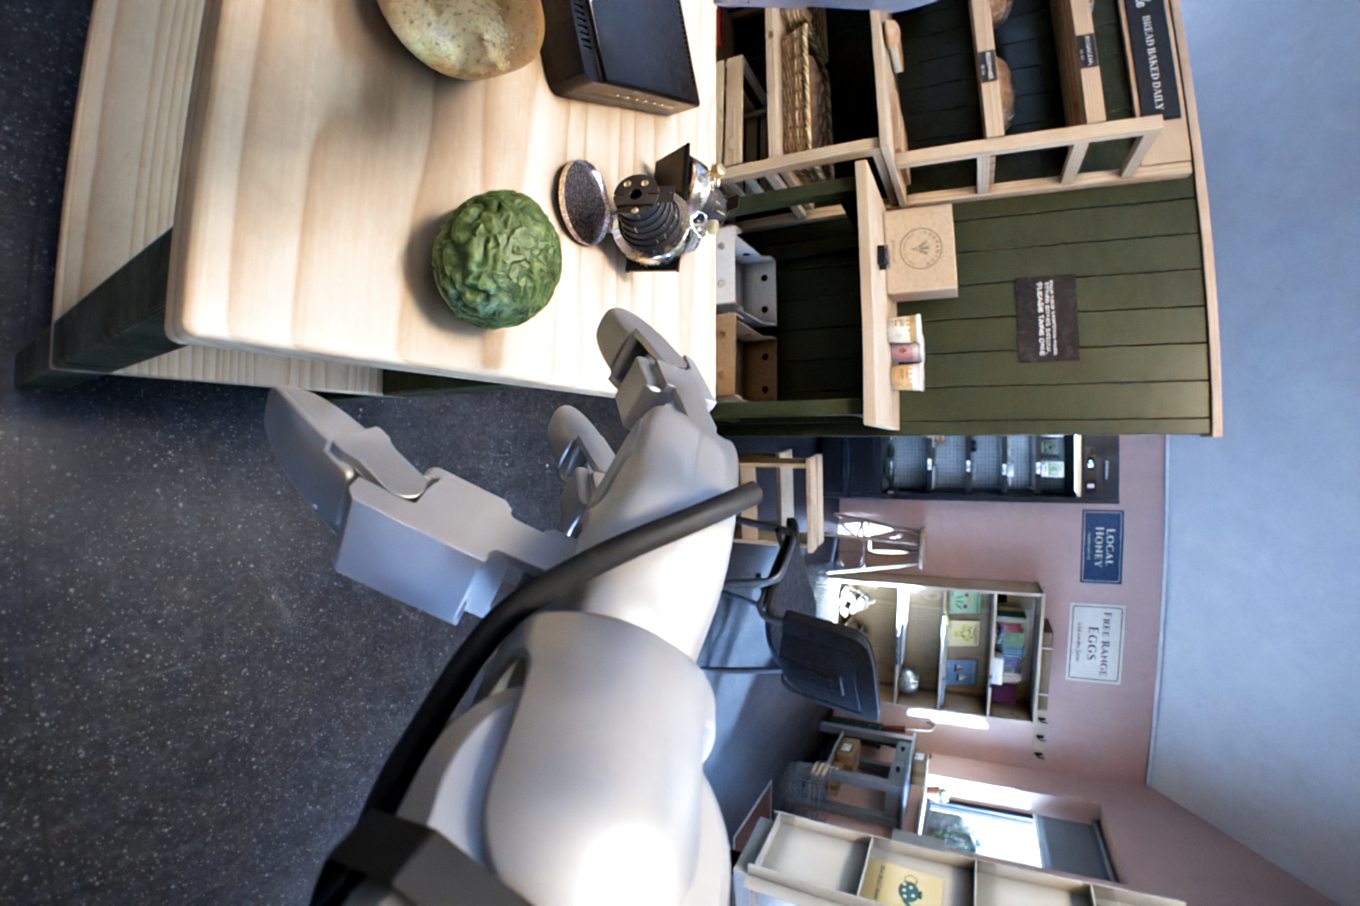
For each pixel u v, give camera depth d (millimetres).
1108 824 3048
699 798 87
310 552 857
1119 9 1526
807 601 1984
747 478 2335
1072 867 2891
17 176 515
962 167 1790
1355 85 2226
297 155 183
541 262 233
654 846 72
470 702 1159
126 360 358
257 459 782
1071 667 3675
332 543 895
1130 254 1569
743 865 1160
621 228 352
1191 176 1481
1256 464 2833
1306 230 2521
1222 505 3039
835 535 4047
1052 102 1650
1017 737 3825
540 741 78
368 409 965
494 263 217
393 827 62
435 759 74
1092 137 1329
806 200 1555
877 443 3657
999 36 1722
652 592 120
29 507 533
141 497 639
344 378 633
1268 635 2712
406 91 224
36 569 537
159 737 638
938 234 1600
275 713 784
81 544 578
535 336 309
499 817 67
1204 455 3170
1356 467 2320
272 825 760
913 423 1887
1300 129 2501
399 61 220
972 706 3806
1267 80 2640
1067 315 1655
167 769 642
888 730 4159
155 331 268
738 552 2584
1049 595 3776
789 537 1808
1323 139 2396
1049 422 1683
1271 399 2748
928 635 4158
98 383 596
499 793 70
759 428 2148
